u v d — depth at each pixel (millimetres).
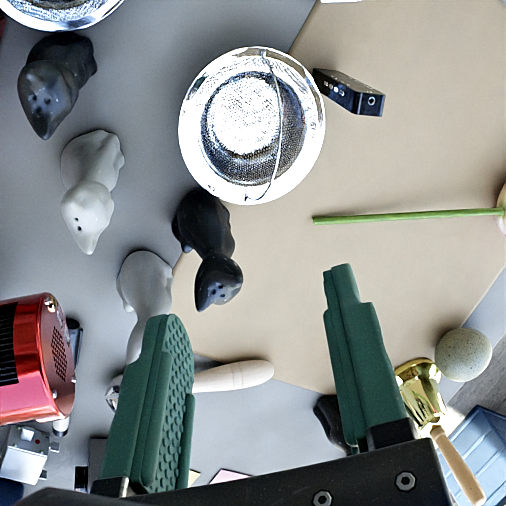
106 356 451
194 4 326
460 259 501
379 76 382
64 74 241
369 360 130
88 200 271
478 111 419
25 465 456
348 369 131
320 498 93
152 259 398
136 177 377
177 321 184
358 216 432
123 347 451
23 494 500
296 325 487
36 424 472
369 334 137
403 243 471
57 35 306
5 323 264
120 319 435
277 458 586
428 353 560
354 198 433
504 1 374
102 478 125
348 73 376
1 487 486
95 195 274
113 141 347
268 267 446
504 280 535
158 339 169
